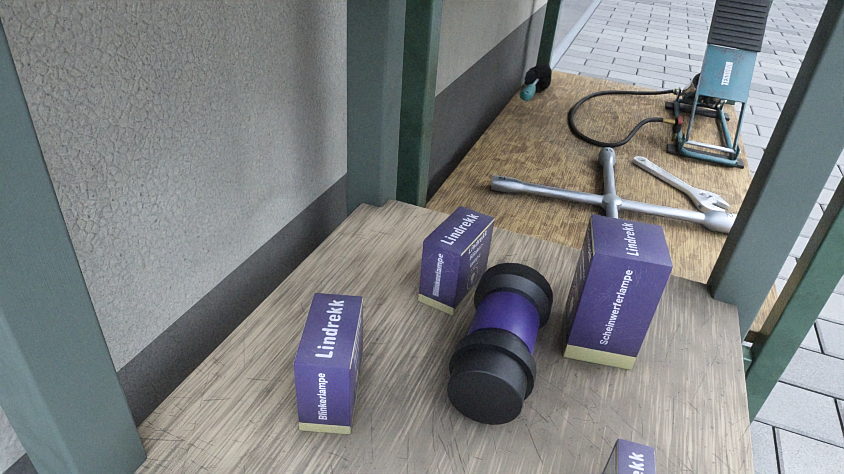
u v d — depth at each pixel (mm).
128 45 329
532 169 992
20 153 202
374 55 485
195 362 478
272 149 504
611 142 1116
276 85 483
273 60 469
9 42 263
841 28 348
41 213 216
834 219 539
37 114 287
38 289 224
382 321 429
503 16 1172
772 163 407
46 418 245
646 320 376
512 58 1368
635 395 383
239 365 383
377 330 420
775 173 408
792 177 405
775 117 1824
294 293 449
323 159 599
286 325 418
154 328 418
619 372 400
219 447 329
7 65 189
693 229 858
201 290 460
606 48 2394
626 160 1050
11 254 209
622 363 400
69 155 312
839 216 535
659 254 360
